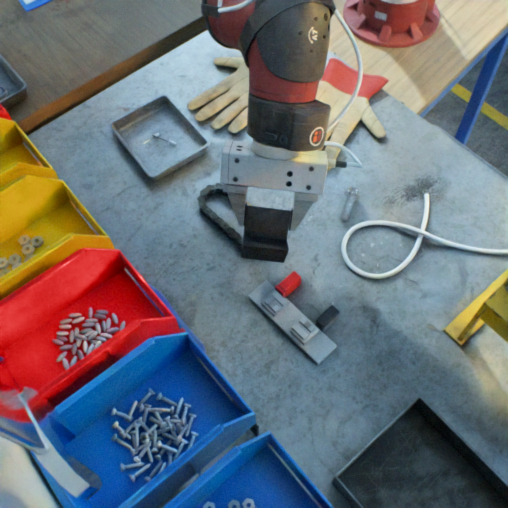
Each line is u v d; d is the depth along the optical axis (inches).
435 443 26.31
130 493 19.36
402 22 45.72
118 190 35.22
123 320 22.83
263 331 29.97
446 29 47.22
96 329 22.48
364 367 28.69
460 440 25.12
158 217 34.03
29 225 25.41
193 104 38.04
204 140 36.08
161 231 33.51
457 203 33.45
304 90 25.68
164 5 44.28
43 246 24.81
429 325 29.65
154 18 43.53
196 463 18.59
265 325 30.14
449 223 32.77
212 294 31.23
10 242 24.97
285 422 27.49
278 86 25.38
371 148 35.89
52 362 21.97
